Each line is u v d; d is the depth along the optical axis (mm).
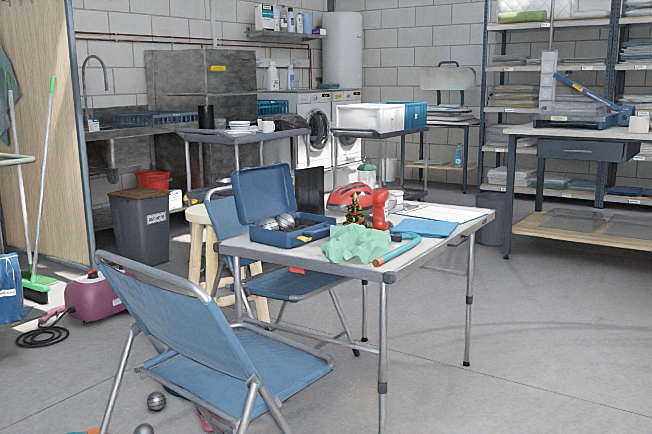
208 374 1763
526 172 6311
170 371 1817
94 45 5000
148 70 5399
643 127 3648
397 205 2694
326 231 2168
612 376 2609
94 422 2313
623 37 5951
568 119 3965
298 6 7130
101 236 5059
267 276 2650
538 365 2719
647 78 5951
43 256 3992
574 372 2650
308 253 1982
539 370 2673
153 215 4151
